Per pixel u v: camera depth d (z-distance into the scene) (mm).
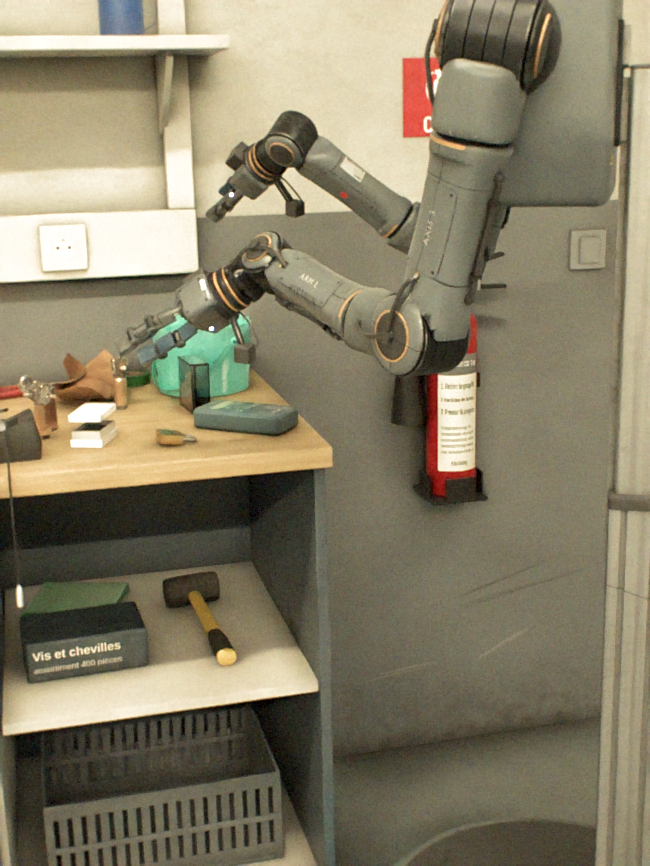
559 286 2490
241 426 1848
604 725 1514
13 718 1816
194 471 1720
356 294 1398
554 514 2619
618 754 1520
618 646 1488
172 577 2220
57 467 1693
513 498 2584
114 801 1969
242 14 2199
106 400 2091
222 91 2224
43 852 2110
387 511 2516
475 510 2568
